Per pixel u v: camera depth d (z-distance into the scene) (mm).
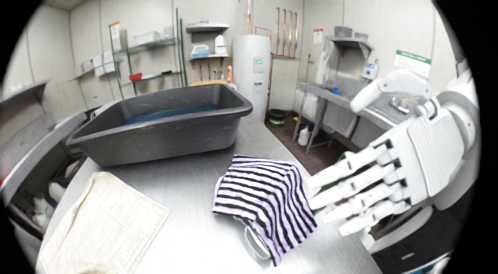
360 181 83
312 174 1376
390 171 67
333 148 1794
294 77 2285
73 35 600
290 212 183
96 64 1023
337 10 953
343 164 96
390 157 68
